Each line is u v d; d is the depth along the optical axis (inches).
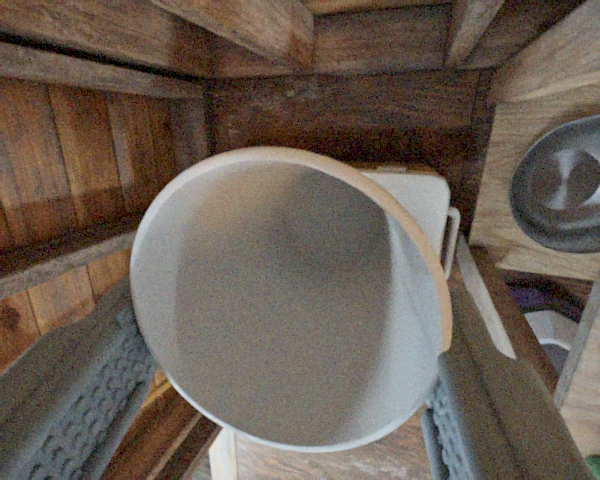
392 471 55.63
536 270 32.77
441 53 33.41
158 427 49.66
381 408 3.24
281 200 6.38
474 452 1.98
